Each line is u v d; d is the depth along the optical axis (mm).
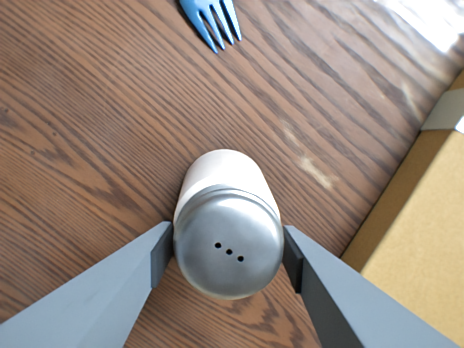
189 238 93
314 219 205
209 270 95
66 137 196
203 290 96
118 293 67
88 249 209
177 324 218
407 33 186
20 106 193
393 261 178
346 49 187
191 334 219
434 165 169
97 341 56
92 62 189
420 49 187
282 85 191
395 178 195
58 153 198
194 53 188
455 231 175
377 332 54
